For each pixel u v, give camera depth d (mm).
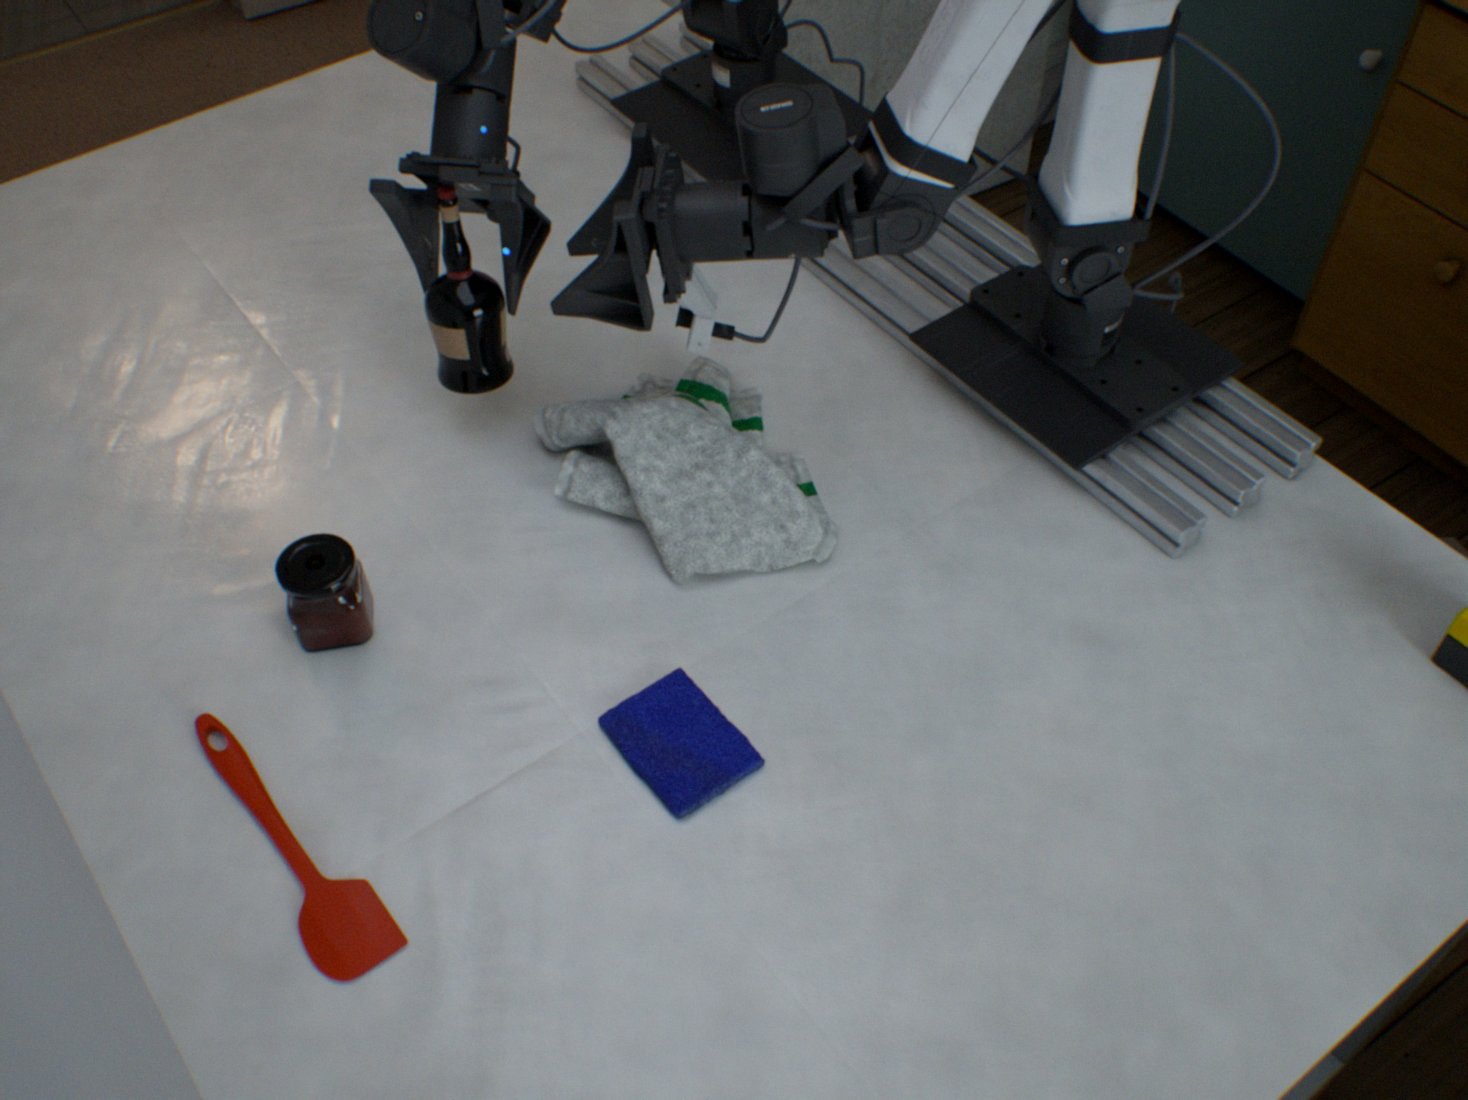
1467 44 1844
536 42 1553
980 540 1068
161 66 3101
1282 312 2511
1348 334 2222
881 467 1119
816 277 1277
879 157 982
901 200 966
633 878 886
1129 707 966
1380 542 1062
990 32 891
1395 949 849
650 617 1023
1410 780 926
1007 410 1108
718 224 981
